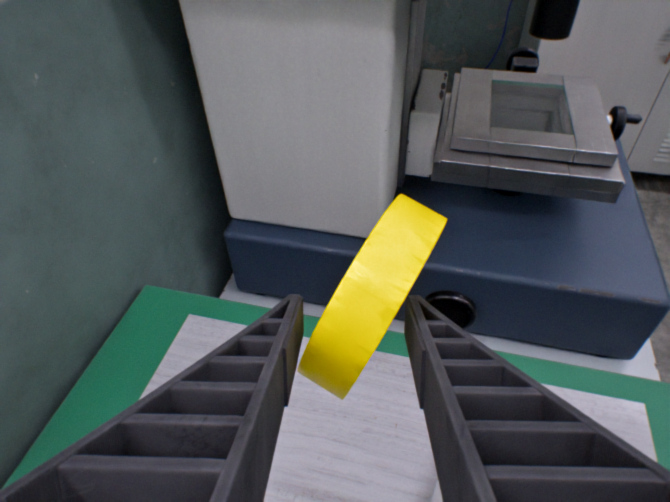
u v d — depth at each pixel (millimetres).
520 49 836
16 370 459
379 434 472
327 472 447
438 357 121
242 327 571
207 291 841
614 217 739
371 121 576
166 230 681
